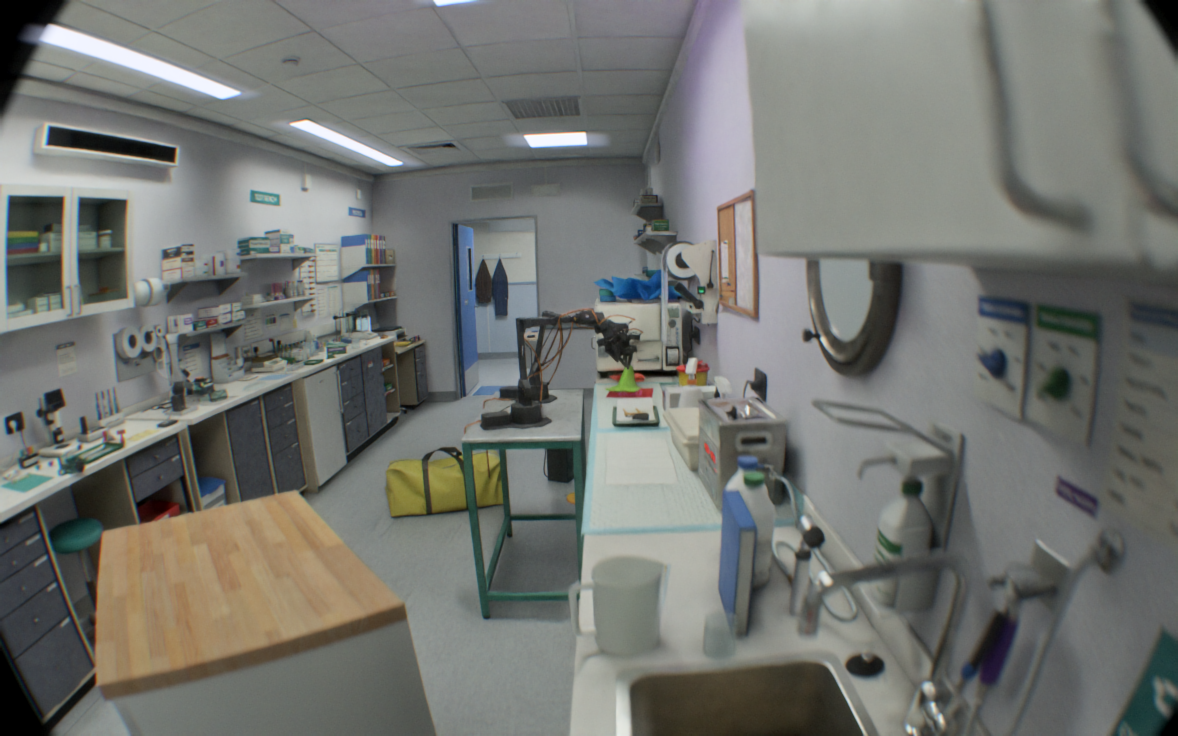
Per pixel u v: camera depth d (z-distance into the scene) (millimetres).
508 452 5027
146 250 2722
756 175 639
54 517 1865
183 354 3179
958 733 581
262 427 3372
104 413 2272
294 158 4573
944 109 242
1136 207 127
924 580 737
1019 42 166
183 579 990
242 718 785
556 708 1933
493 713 1892
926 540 739
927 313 797
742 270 2014
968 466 685
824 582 592
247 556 1137
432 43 2692
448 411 6508
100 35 1436
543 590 2805
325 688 907
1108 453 406
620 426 2313
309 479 4003
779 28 484
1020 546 549
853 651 863
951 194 251
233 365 3650
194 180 3148
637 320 3182
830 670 827
